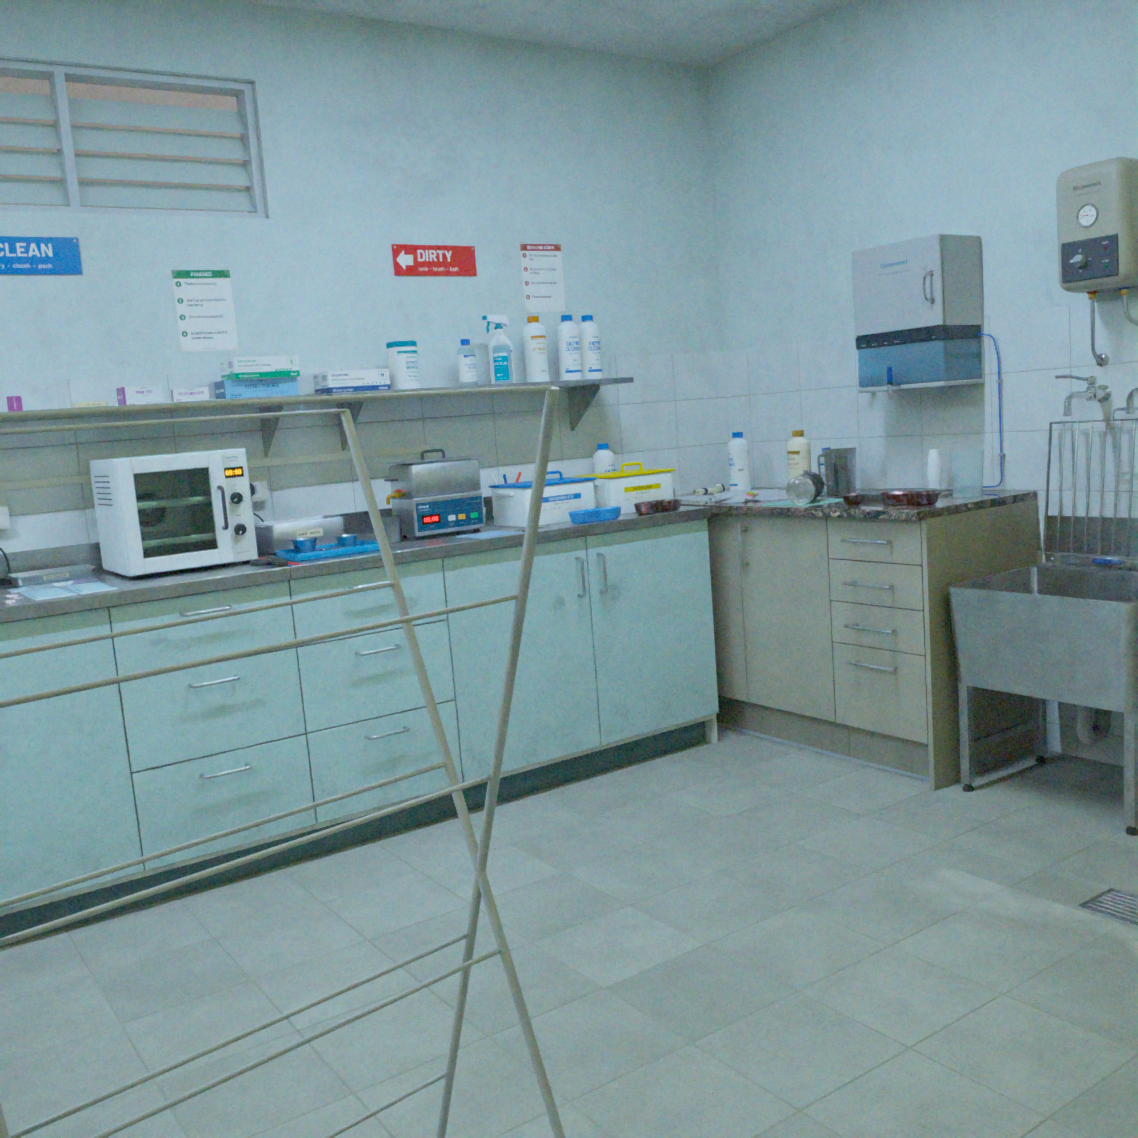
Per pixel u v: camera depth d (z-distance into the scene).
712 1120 1.991
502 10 3.925
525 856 3.287
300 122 3.788
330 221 3.873
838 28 4.170
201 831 3.143
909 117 3.971
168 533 3.502
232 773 3.146
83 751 2.950
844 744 3.941
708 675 4.183
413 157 4.032
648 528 3.974
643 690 4.011
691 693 4.141
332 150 3.859
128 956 2.819
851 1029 2.245
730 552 4.196
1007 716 3.752
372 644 3.402
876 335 3.944
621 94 4.528
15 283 3.331
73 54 3.374
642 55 4.542
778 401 4.693
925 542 3.452
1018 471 3.809
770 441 4.766
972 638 3.400
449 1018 2.409
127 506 3.128
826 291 4.402
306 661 3.286
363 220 3.942
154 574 3.282
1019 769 3.695
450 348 4.170
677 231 4.738
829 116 4.265
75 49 3.377
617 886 3.025
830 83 4.238
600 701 3.906
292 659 3.261
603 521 3.854
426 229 4.081
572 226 4.438
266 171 3.735
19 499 3.374
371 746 3.423
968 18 3.723
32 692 2.869
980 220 3.798
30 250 3.342
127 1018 2.507
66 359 3.426
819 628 3.873
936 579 3.488
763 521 4.027
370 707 3.412
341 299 3.916
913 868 2.990
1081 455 3.611
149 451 3.580
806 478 3.870
